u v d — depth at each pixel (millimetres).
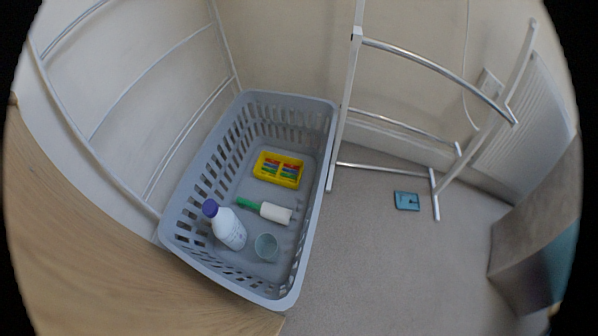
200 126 646
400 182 685
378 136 725
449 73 239
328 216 628
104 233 165
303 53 579
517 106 220
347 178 709
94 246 105
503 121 306
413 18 339
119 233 239
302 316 456
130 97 311
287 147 782
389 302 449
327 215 631
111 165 291
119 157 315
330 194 675
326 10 434
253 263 546
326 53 552
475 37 246
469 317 323
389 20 382
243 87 784
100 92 213
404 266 505
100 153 250
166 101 446
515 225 300
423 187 664
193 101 570
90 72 166
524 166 301
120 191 330
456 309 366
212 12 495
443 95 463
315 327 435
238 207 656
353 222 610
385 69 511
